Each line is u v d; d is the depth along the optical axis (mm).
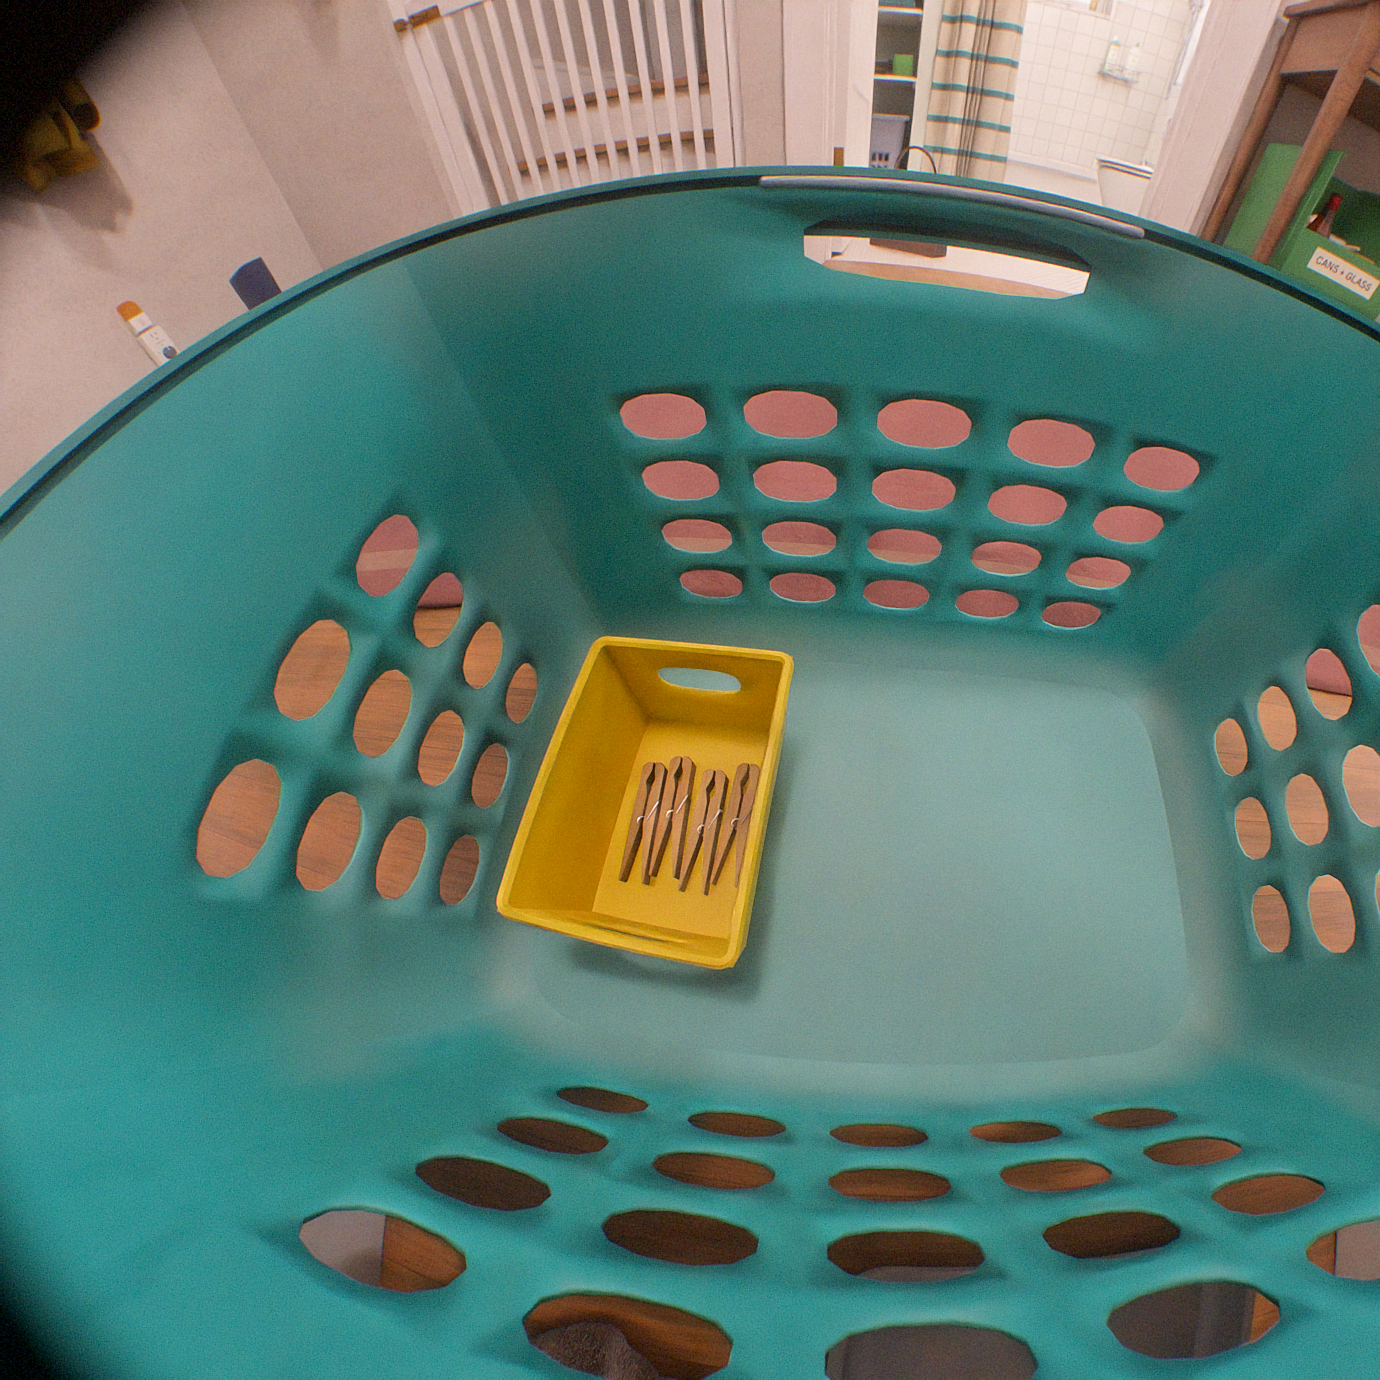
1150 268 120
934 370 171
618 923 214
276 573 106
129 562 60
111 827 59
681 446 206
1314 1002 156
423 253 112
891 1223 100
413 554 376
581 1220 85
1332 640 177
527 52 453
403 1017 146
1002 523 233
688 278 141
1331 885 256
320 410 107
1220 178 579
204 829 241
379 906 149
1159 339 142
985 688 318
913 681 318
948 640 311
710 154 868
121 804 62
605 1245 78
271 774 270
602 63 886
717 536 378
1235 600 234
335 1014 118
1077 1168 187
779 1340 58
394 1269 135
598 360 168
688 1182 183
